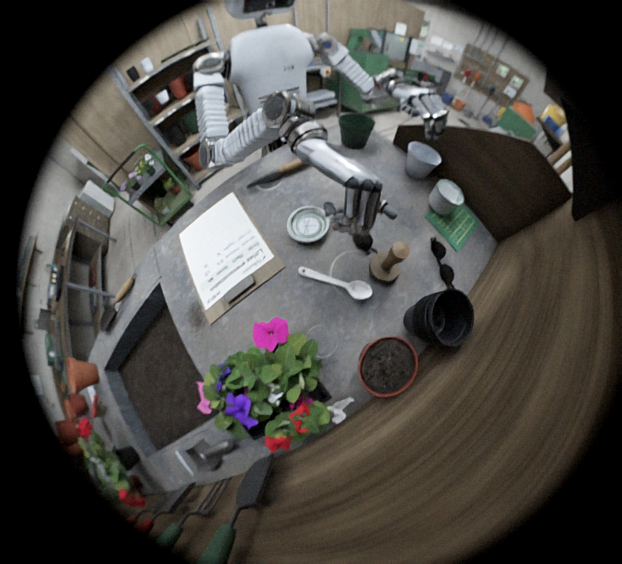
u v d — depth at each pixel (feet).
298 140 0.640
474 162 0.993
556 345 0.243
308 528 0.246
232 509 0.408
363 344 1.123
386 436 0.605
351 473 0.488
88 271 3.607
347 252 1.262
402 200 1.373
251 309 1.175
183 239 1.298
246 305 1.181
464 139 0.908
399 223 1.319
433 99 0.642
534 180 0.599
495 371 0.443
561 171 0.454
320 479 0.530
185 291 1.204
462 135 0.894
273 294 1.198
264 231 1.306
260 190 1.404
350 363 1.096
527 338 0.394
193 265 1.238
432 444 0.399
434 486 0.236
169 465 0.777
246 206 1.367
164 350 1.432
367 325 1.150
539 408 0.178
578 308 0.203
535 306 0.441
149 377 1.282
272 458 0.746
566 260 0.339
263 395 0.753
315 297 1.192
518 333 0.458
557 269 0.387
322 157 0.620
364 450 0.598
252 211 1.352
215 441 0.927
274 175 1.350
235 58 0.568
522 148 0.529
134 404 1.144
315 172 1.443
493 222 1.211
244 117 3.833
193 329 1.137
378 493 0.322
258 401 0.721
